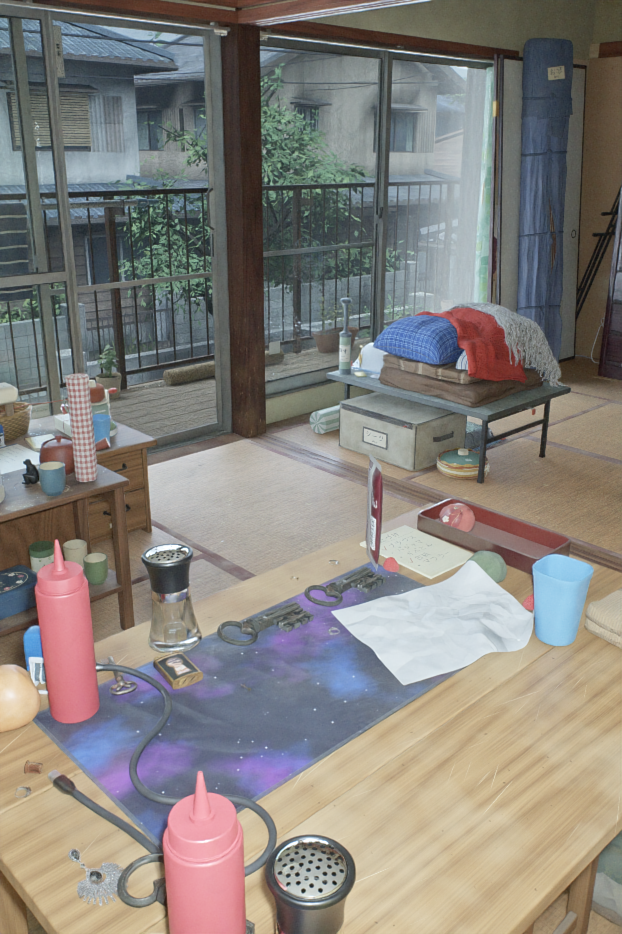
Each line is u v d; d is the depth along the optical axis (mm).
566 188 5149
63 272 3276
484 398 3429
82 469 2198
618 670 1010
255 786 820
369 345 4007
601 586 1206
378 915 685
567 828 774
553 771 845
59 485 2124
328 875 569
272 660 1022
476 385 3416
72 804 800
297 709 933
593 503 3285
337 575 1233
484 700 954
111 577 2383
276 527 3064
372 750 874
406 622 1094
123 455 2851
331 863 578
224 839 541
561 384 3680
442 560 1271
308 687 971
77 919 680
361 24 3857
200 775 541
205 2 3266
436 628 1089
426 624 1098
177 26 3419
